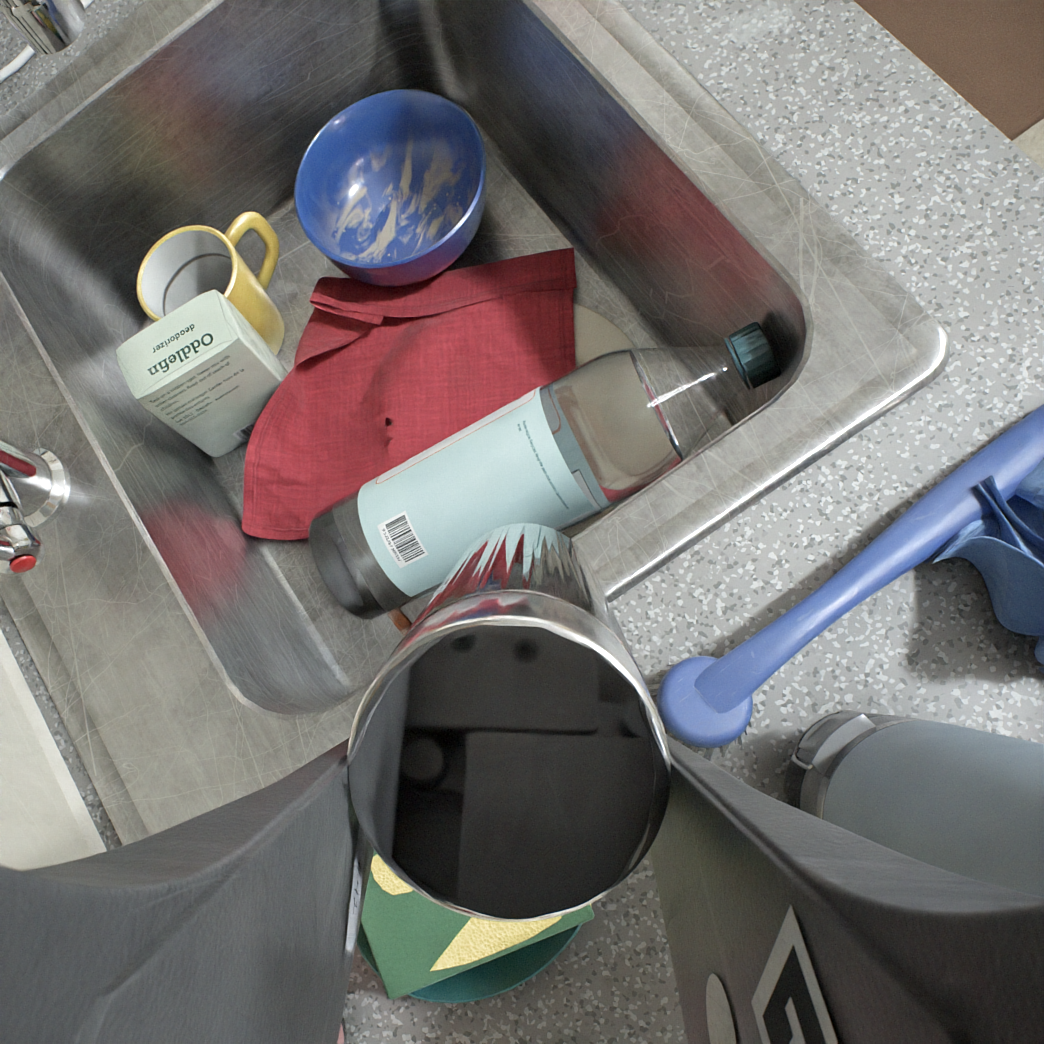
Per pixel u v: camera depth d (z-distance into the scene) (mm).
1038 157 1322
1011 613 372
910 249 435
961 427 413
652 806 111
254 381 626
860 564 382
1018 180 429
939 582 402
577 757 111
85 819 477
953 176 437
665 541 431
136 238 681
